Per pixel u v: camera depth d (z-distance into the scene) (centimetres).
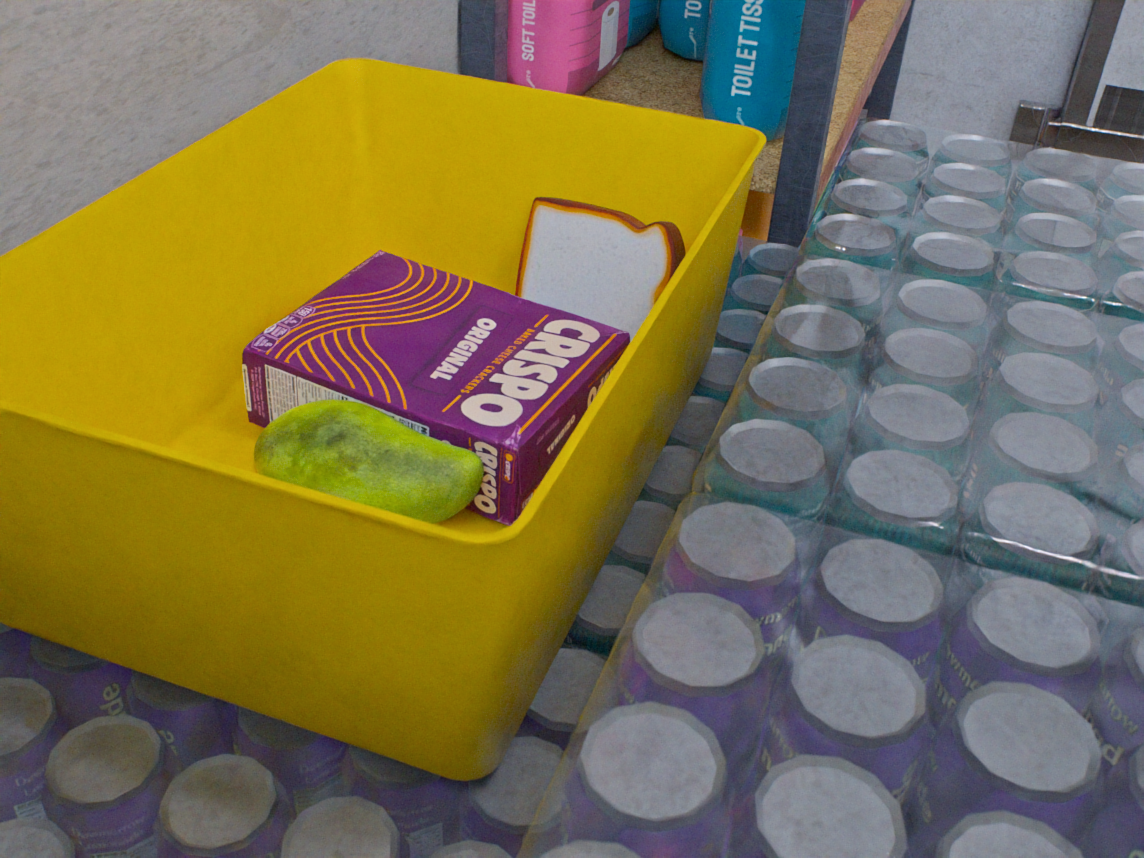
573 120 85.5
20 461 53.2
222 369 81.3
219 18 81.1
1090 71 187.1
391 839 55.1
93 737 59.0
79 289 66.6
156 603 56.5
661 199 86.2
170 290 74.4
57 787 56.4
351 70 89.1
